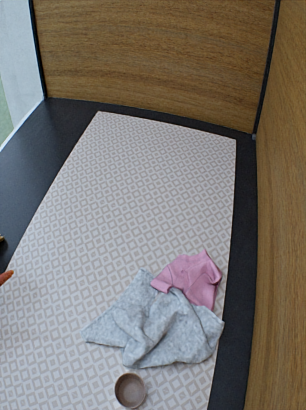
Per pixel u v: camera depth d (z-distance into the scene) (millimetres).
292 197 559
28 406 532
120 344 636
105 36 1130
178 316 679
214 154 1113
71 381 590
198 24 981
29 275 771
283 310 482
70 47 1208
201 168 1059
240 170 1060
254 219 910
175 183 1009
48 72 1337
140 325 633
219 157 1102
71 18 1103
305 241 440
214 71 1091
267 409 402
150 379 604
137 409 556
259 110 1113
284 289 505
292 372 354
